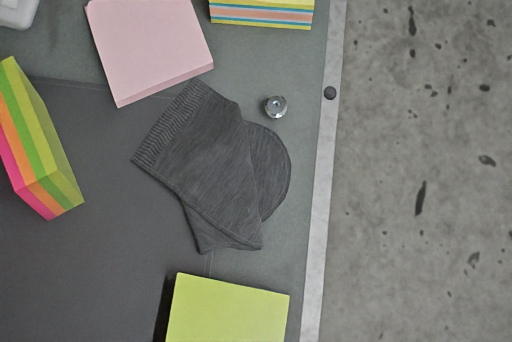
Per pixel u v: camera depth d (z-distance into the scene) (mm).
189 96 583
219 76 595
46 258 558
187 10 593
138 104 584
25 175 487
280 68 597
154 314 549
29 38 601
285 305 527
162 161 565
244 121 584
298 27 602
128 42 586
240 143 565
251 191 558
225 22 603
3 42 600
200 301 523
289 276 560
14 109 497
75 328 547
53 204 537
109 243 560
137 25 590
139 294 552
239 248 562
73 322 547
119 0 596
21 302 550
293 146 582
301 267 562
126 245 560
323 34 603
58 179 502
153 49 584
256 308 525
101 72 595
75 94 586
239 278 560
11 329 546
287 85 593
